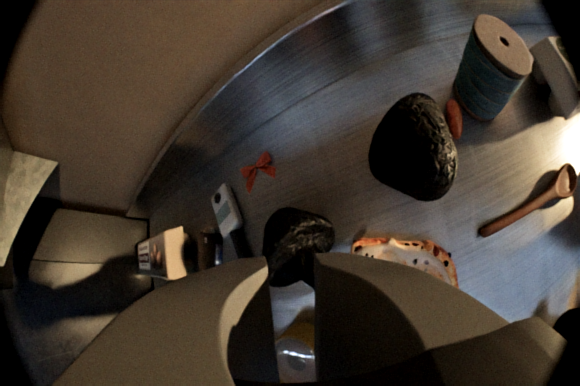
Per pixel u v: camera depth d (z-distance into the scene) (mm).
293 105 254
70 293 232
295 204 234
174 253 299
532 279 59
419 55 161
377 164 139
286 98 237
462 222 129
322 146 223
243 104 227
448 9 96
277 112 260
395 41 158
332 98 222
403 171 116
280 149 256
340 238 199
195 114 217
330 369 51
